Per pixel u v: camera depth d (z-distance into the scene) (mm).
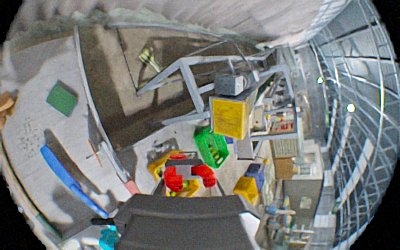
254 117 1170
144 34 1433
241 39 3727
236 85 611
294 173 4059
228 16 1788
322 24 3716
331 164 7783
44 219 110
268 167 3205
